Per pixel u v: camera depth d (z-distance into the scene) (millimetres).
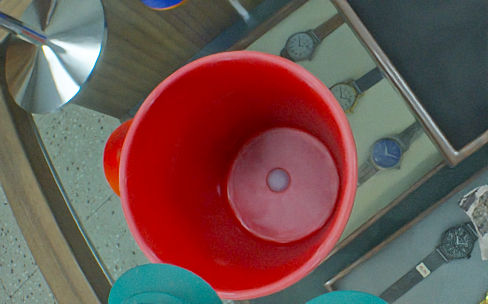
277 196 262
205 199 237
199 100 204
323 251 173
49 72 265
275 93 218
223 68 190
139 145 182
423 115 259
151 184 192
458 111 275
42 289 1105
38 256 258
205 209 234
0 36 278
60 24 268
